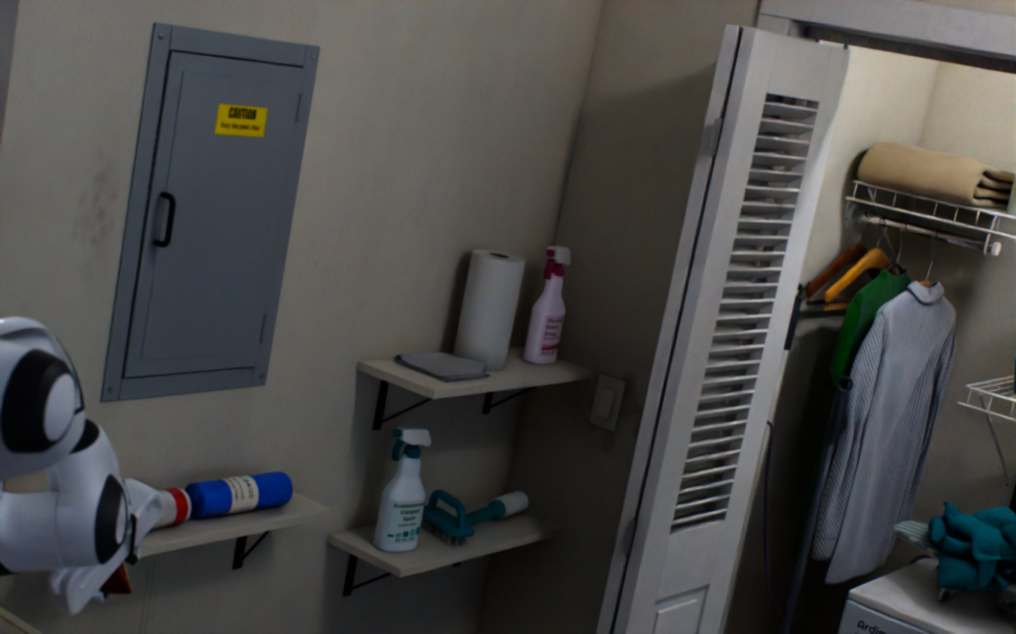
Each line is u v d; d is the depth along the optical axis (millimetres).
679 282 2866
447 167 3042
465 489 3390
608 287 3328
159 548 2513
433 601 3408
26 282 2325
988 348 3890
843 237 3759
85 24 2285
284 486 2768
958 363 3939
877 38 2989
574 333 3387
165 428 2631
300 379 2868
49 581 1973
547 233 3376
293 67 2630
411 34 2856
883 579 3468
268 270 2713
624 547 2936
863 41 3007
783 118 3060
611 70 3300
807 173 3035
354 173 2834
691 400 2924
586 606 3398
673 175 3218
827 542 3574
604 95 3314
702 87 3167
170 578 2738
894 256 3881
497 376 3078
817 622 4210
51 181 2312
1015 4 2771
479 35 3012
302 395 2885
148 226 2471
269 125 2619
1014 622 3314
